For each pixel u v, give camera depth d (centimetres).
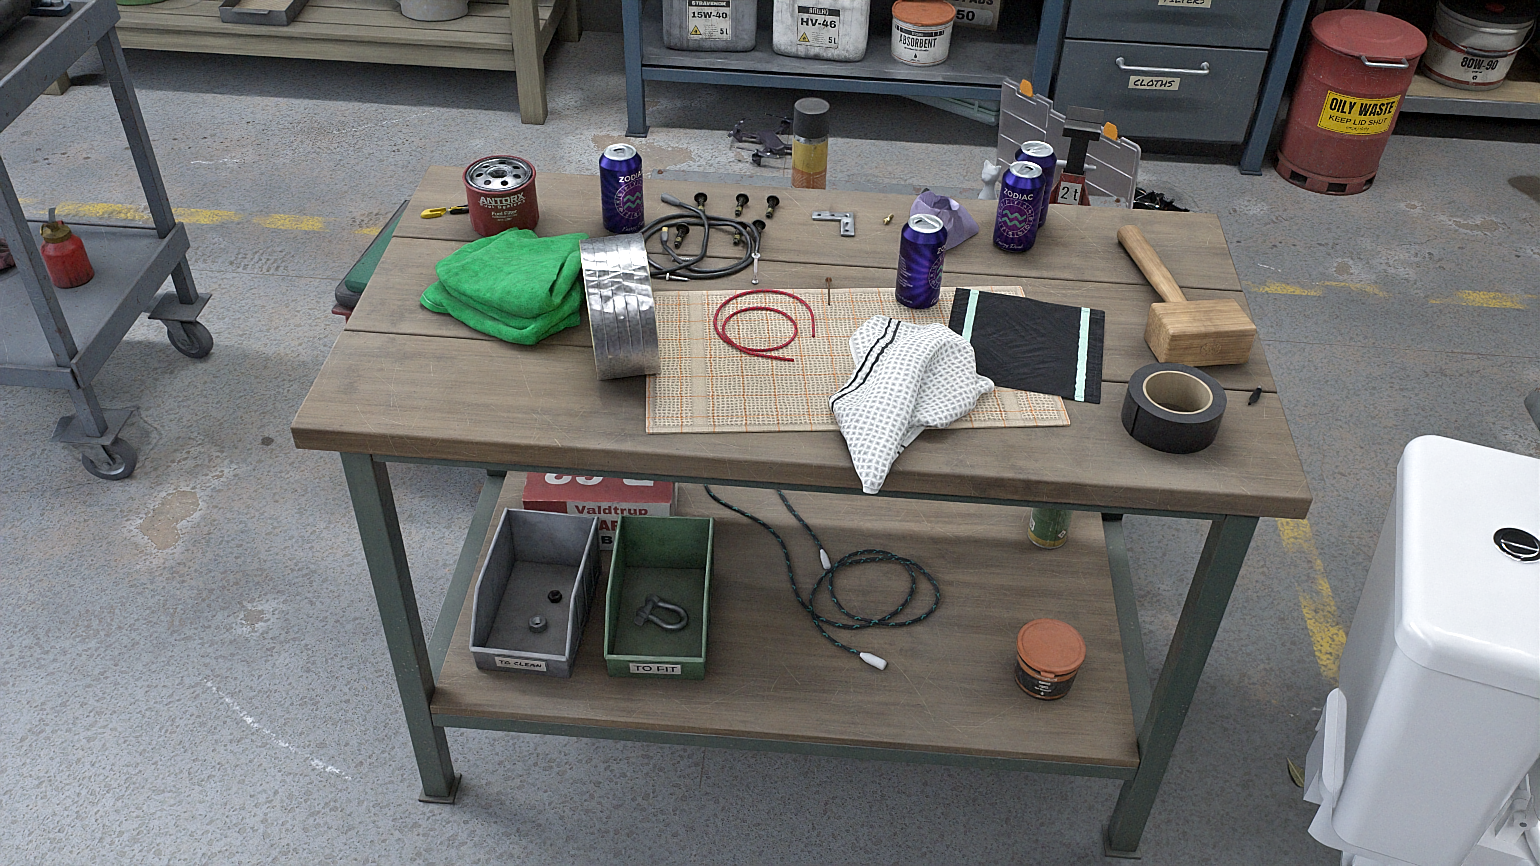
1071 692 202.1
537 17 362.5
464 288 172.5
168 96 385.8
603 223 191.5
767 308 177.8
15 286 262.8
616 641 206.1
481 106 386.6
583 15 422.8
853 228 193.6
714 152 370.3
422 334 172.7
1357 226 350.5
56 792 211.7
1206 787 218.4
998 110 383.9
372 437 158.2
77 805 210.1
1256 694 233.1
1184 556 257.9
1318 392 297.4
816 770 218.8
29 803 210.1
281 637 236.6
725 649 206.5
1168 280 180.5
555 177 202.9
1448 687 144.1
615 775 217.0
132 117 258.6
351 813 210.3
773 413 162.1
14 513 257.8
